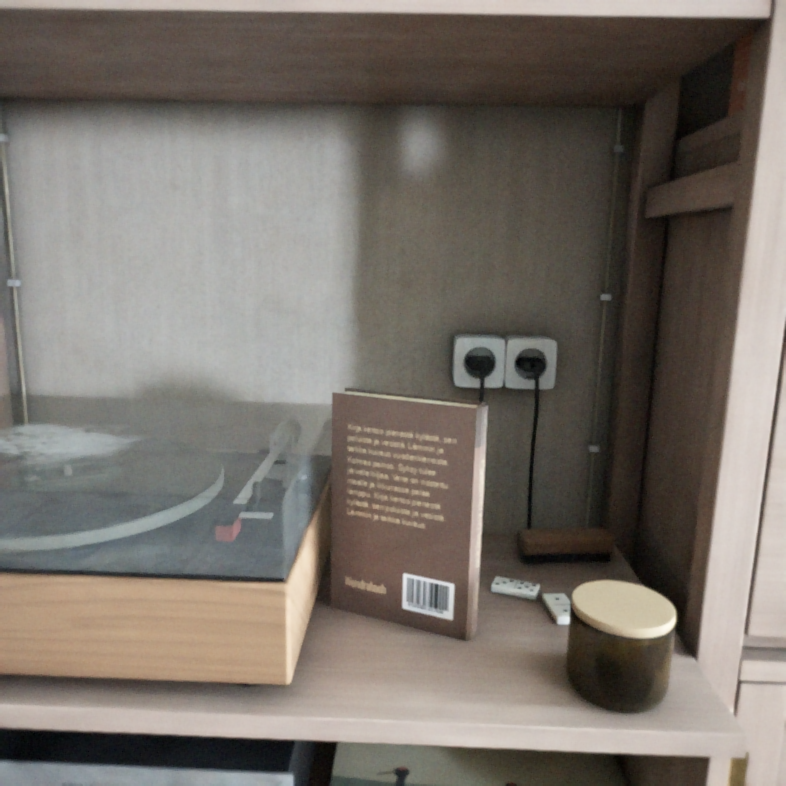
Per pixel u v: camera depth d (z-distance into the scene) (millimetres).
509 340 848
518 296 879
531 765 744
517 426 912
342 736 523
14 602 527
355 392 662
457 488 608
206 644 529
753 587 598
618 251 864
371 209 864
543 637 640
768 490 580
